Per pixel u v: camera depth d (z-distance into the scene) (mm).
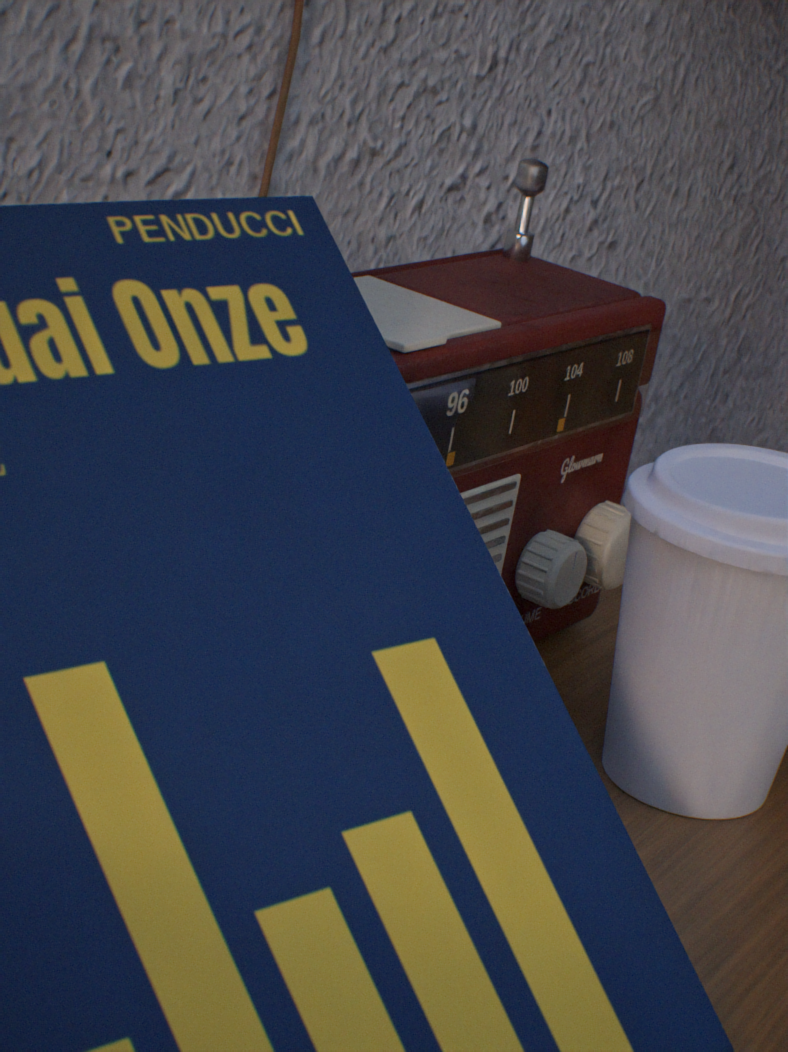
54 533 523
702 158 1309
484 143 1042
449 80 989
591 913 562
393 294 745
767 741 707
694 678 692
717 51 1272
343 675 556
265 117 862
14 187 736
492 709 582
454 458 711
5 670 492
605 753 738
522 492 766
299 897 508
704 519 675
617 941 562
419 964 518
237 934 491
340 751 541
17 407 538
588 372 774
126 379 566
